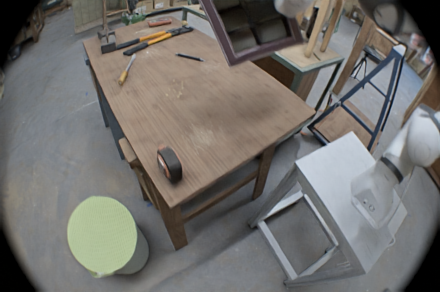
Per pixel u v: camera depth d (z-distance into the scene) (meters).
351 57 1.781
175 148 0.555
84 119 1.507
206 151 0.562
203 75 0.769
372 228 0.530
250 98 0.718
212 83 0.744
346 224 0.539
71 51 2.224
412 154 0.329
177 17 3.074
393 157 0.443
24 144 1.252
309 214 1.266
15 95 1.606
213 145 0.576
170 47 0.889
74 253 0.624
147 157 0.527
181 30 0.991
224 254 1.067
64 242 0.918
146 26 1.050
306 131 1.725
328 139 1.554
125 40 0.921
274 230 1.182
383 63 0.877
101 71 0.737
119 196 1.183
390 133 1.971
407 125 0.423
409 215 1.294
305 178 0.635
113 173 1.269
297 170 0.662
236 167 0.550
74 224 0.701
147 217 1.137
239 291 0.940
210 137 0.592
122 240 0.711
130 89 0.680
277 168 1.458
